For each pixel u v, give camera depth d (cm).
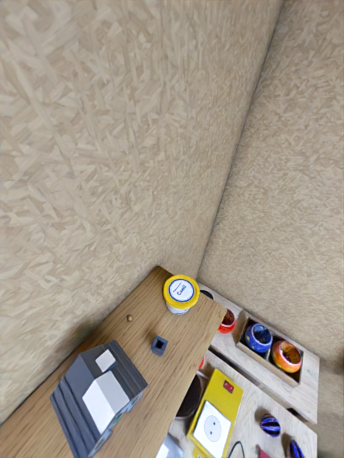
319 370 88.0
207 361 76.2
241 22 30.8
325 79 42.0
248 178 61.1
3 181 14.3
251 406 68.6
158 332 36.1
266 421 63.6
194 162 38.9
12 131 13.5
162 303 40.2
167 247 47.4
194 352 34.5
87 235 23.5
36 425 26.3
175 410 28.8
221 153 49.4
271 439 63.8
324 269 62.9
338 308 67.4
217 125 40.0
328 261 60.9
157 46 20.0
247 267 79.7
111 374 23.2
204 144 39.0
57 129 15.6
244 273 82.3
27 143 14.4
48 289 22.2
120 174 23.5
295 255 65.8
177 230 47.9
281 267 71.1
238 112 46.5
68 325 28.3
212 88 32.1
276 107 48.5
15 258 17.5
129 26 16.9
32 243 18.1
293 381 71.8
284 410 69.3
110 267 30.7
